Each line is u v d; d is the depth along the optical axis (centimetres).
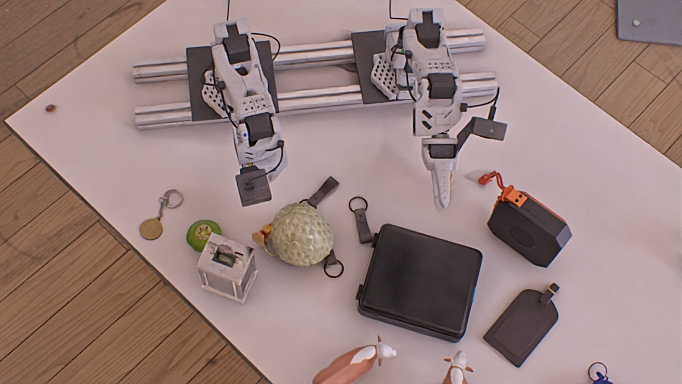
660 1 251.1
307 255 126.4
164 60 144.2
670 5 250.6
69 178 137.1
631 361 128.5
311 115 144.5
